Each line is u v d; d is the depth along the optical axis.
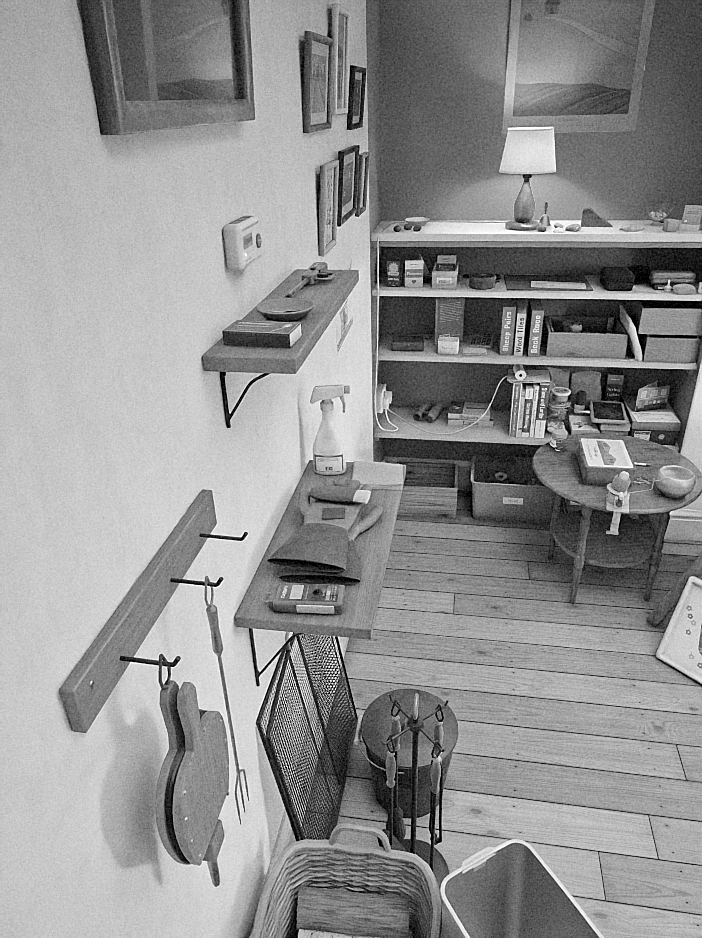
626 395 3.092
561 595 2.723
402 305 3.089
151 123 0.800
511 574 2.851
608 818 1.884
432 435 3.026
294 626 1.250
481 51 2.578
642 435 2.878
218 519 1.162
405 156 2.794
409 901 1.538
